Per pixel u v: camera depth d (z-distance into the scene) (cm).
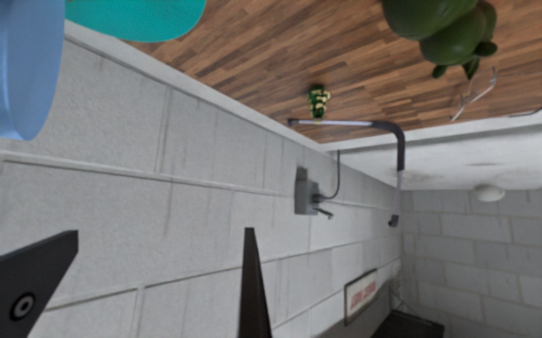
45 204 33.8
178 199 49.2
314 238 92.0
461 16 16.8
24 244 32.1
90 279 37.1
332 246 104.7
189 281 49.9
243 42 27.8
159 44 29.0
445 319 192.5
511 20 23.4
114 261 39.6
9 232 31.2
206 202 54.5
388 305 166.3
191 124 52.8
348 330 111.8
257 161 69.1
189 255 50.3
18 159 32.4
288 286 76.9
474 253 187.7
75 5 20.1
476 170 93.0
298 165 86.5
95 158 38.5
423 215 212.5
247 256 7.6
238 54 30.0
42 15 13.2
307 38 26.6
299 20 24.1
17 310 7.8
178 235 48.6
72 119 36.6
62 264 9.5
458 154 71.5
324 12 23.0
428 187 153.0
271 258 71.8
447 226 200.6
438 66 20.2
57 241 9.2
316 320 89.0
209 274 53.9
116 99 41.5
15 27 10.4
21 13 10.7
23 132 13.1
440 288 197.1
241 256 61.9
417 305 205.1
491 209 185.5
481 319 180.0
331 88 37.0
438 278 198.9
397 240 201.5
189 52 30.2
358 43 26.9
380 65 30.7
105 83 40.4
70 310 35.2
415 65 30.4
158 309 44.6
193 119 53.2
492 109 41.5
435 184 137.6
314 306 88.7
